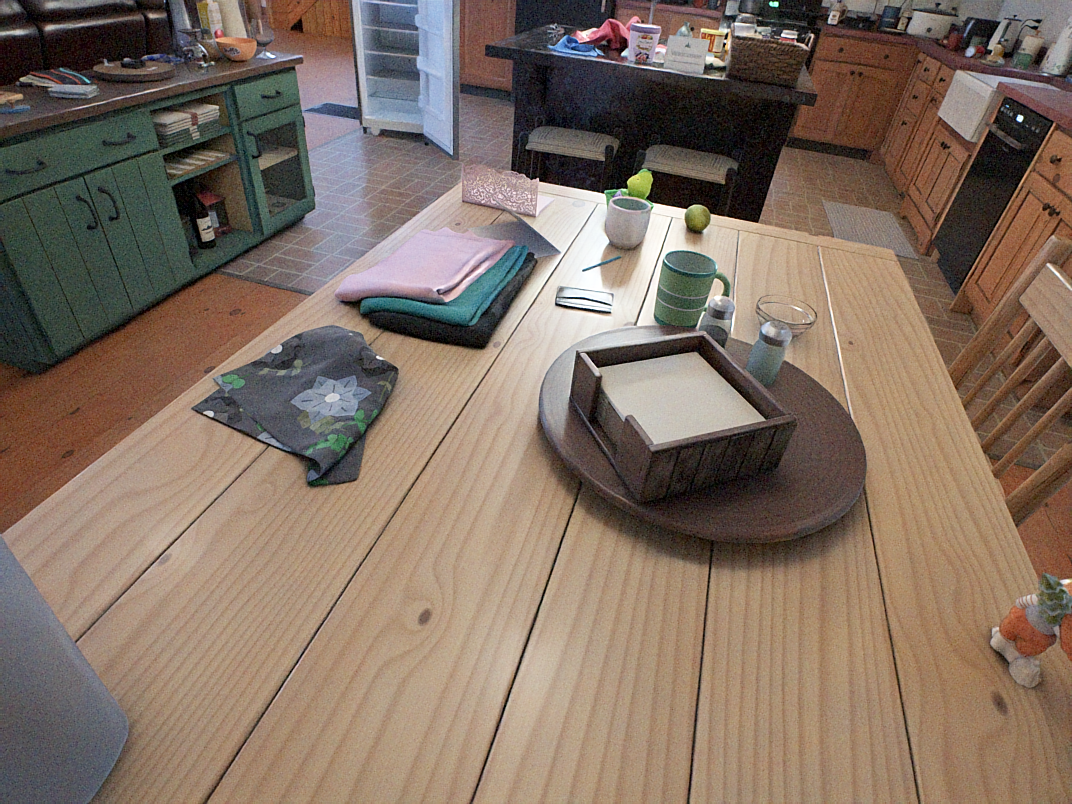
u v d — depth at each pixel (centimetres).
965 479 76.8
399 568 59.1
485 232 125.1
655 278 115.0
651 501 64.0
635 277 114.6
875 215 388.6
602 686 51.5
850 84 464.9
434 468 70.3
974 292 267.5
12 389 186.5
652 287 111.9
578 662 53.1
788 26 453.8
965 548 67.5
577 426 72.7
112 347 208.1
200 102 236.9
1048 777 48.3
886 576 63.4
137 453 68.1
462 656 52.6
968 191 297.3
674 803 44.8
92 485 63.8
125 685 48.0
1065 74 332.0
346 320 93.9
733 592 60.3
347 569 58.5
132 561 57.0
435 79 385.9
